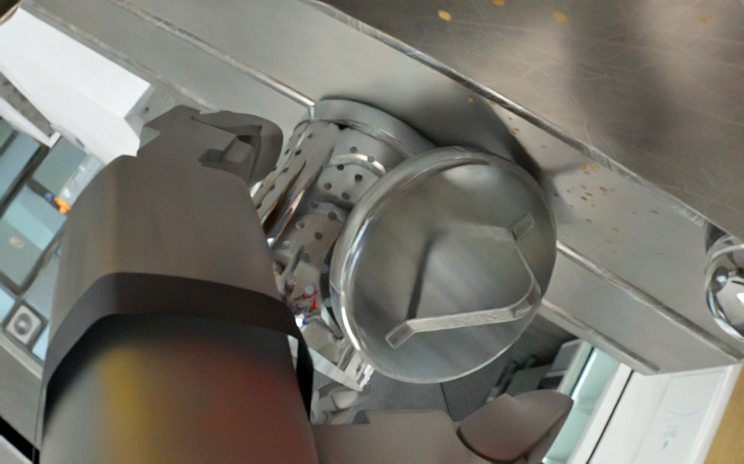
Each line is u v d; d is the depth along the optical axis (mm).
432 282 255
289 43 291
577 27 102
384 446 104
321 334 262
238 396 76
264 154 188
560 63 113
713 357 324
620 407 2049
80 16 443
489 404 129
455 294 262
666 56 94
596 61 107
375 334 252
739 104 92
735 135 99
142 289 75
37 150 6571
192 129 150
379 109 301
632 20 92
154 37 391
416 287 253
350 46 261
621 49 100
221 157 142
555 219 295
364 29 237
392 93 279
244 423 74
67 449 67
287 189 286
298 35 279
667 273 272
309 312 261
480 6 112
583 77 113
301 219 275
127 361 72
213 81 404
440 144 297
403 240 242
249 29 302
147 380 72
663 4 85
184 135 142
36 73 746
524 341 4138
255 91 376
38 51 683
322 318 263
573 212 278
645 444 1913
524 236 267
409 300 253
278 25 281
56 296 89
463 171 242
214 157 141
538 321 3517
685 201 127
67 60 680
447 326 248
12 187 6421
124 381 71
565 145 233
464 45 127
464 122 264
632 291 309
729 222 123
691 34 87
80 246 90
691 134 107
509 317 231
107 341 73
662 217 234
